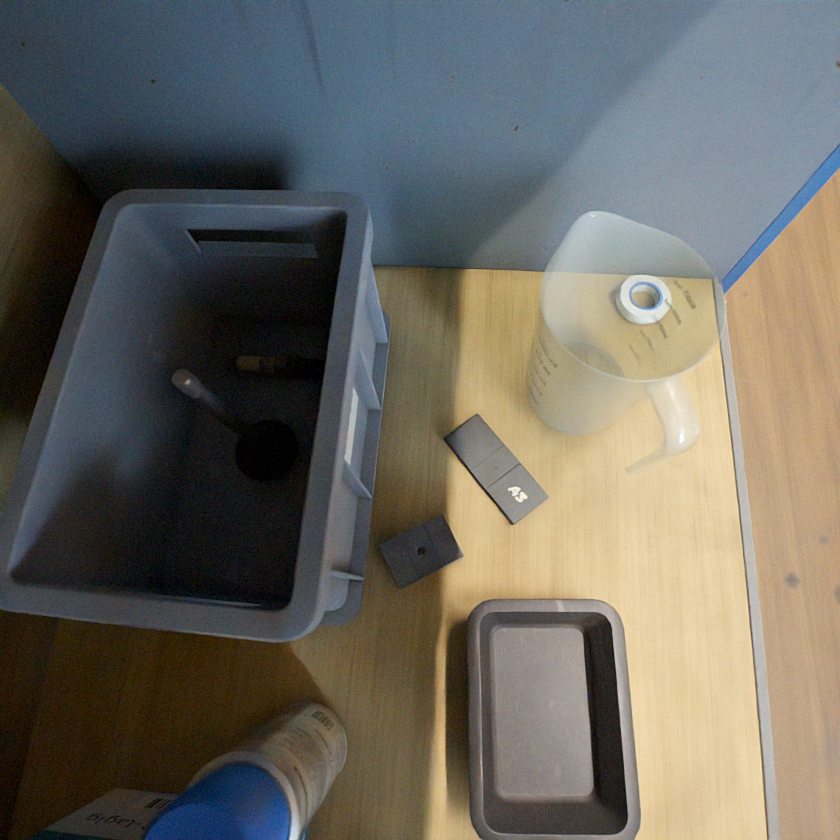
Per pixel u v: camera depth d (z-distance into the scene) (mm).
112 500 382
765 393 663
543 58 321
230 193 369
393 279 537
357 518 442
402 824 382
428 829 380
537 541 445
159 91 363
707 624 416
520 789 383
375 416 472
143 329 408
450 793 387
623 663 379
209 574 442
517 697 404
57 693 423
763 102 334
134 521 411
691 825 371
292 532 450
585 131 370
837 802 514
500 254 512
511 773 387
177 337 460
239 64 340
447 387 495
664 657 410
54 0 305
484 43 315
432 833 379
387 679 415
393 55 327
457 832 378
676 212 437
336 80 347
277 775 267
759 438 645
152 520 436
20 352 438
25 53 340
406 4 297
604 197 429
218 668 424
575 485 459
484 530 450
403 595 436
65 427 330
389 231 492
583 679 406
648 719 396
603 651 394
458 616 428
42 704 421
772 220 435
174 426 464
